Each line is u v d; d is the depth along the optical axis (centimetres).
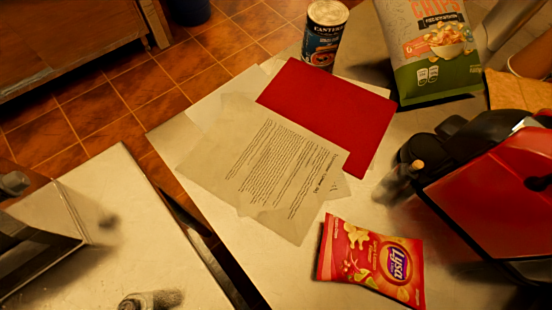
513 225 36.6
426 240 45.3
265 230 45.8
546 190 31.3
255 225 46.2
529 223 34.5
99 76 174.9
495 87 59.2
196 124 55.3
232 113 56.4
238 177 49.9
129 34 164.9
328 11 55.0
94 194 46.4
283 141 53.3
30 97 166.7
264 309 116.2
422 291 41.2
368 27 69.3
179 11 184.2
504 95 58.7
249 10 206.1
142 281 40.3
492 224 39.4
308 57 62.1
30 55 140.4
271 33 194.8
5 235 34.0
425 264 43.6
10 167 37.3
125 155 49.8
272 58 64.0
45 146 151.2
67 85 171.2
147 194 46.5
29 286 39.9
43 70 149.6
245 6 208.2
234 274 122.4
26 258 38.4
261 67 62.7
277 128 54.7
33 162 146.7
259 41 190.9
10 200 32.6
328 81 60.8
